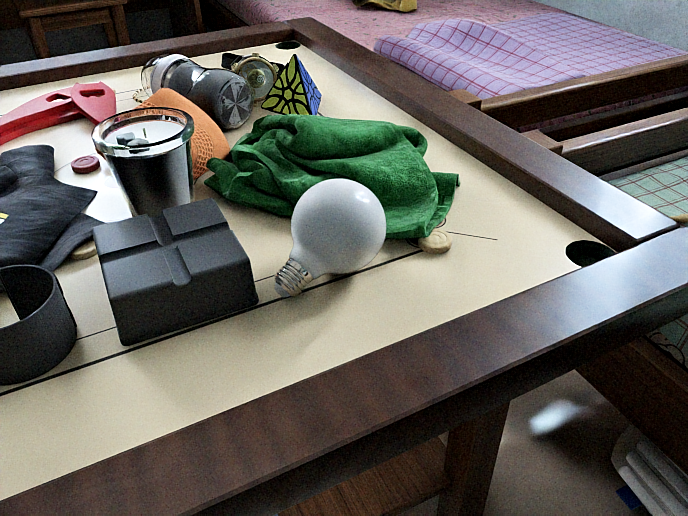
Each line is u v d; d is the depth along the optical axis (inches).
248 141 25.40
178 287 16.86
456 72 43.75
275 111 30.40
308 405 14.30
